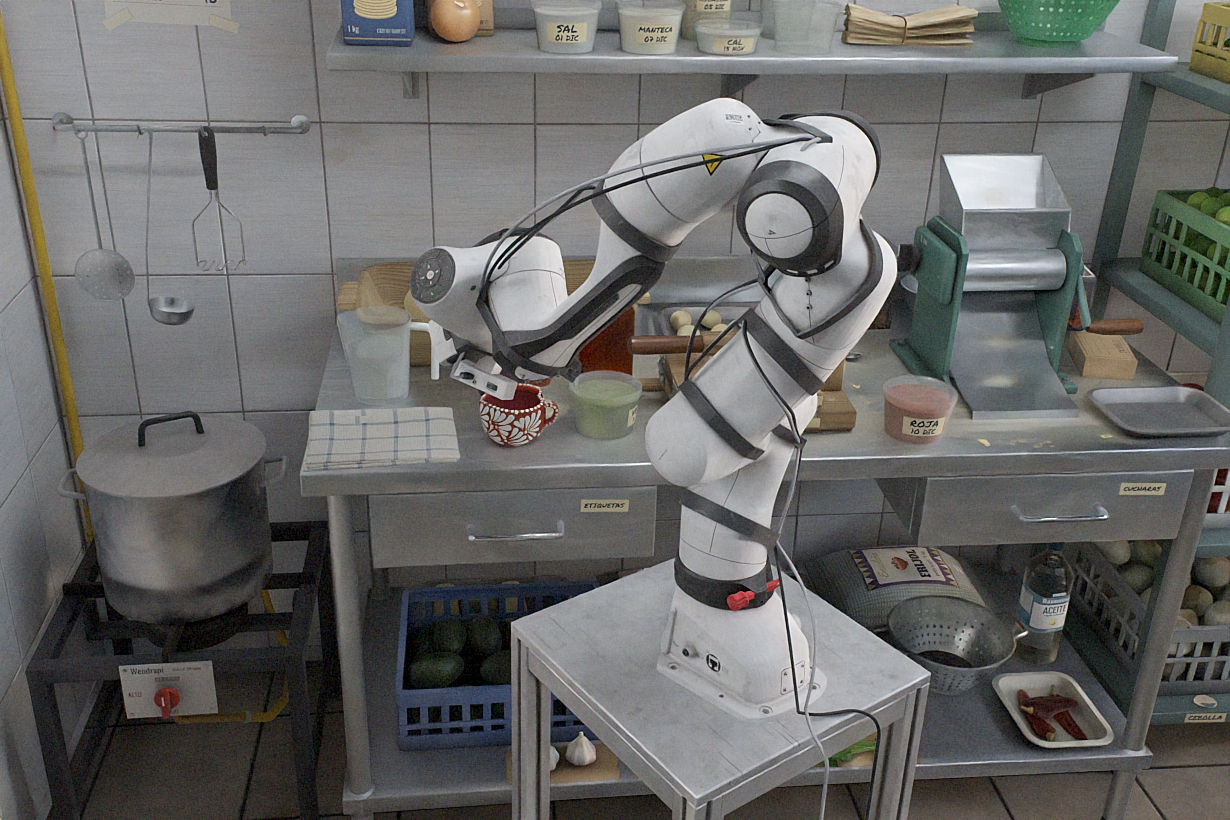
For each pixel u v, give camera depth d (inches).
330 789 96.56
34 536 91.48
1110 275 99.02
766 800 96.66
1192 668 99.10
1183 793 99.08
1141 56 83.44
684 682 59.85
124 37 86.22
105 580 86.14
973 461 76.45
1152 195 100.08
